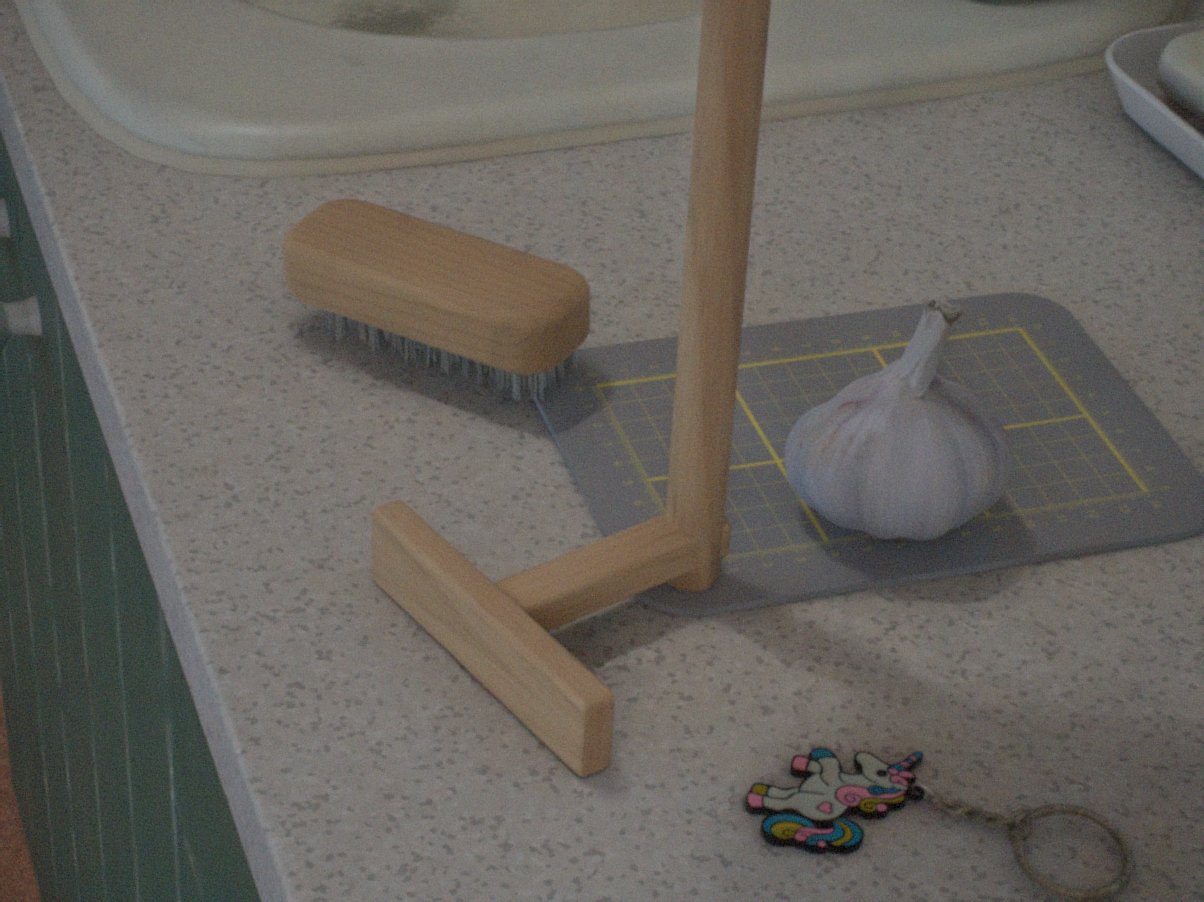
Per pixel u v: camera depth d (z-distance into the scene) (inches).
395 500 29.90
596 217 36.84
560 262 35.87
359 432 32.58
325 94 38.14
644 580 29.54
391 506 29.77
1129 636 30.08
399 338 33.77
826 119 39.32
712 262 27.79
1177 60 38.74
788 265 36.05
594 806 27.52
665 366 33.81
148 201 36.68
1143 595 30.68
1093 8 41.28
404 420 32.82
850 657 29.58
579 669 27.69
